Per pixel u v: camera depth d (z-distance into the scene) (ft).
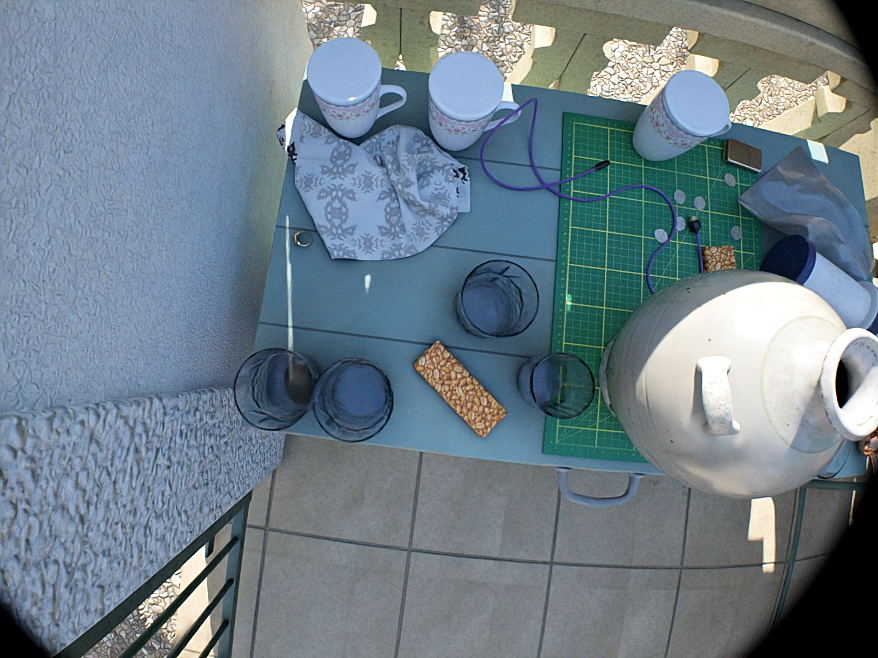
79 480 1.052
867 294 1.618
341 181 1.872
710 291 1.166
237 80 1.840
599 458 1.725
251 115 2.063
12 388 0.866
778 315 1.017
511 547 3.263
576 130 1.977
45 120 0.874
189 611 3.152
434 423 1.759
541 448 1.742
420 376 1.791
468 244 1.890
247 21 1.847
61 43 0.878
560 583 3.211
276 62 2.286
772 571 3.188
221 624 2.782
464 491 3.339
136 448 1.324
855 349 0.858
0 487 0.786
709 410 0.983
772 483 1.002
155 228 1.388
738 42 1.766
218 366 2.040
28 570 0.850
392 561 3.244
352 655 3.108
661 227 1.898
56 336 0.998
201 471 1.850
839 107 2.034
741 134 1.997
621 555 3.245
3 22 0.708
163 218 1.427
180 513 1.669
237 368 2.288
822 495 3.296
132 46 1.126
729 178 1.937
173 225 1.497
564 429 1.746
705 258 1.841
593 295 1.843
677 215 1.908
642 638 3.117
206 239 1.763
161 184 1.395
